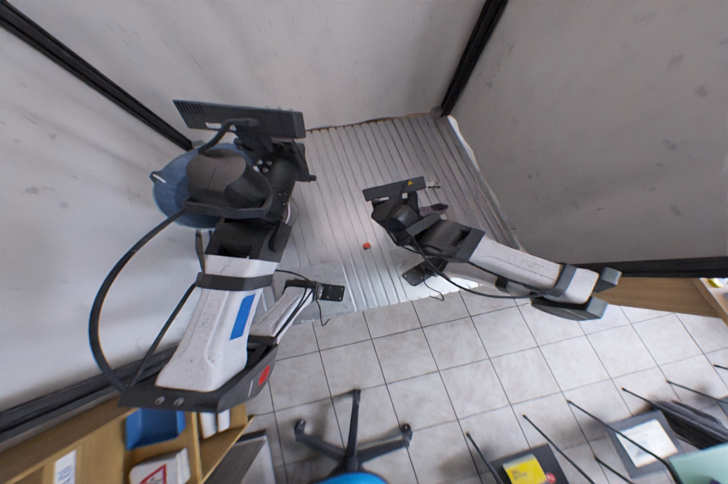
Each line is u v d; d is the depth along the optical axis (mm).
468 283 640
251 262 221
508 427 1282
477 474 1215
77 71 456
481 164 750
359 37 527
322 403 1299
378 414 1288
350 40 529
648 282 980
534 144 537
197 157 182
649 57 319
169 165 481
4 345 271
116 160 495
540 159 538
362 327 1427
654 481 1221
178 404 179
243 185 187
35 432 680
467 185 758
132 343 418
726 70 267
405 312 1459
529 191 599
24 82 379
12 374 276
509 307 1484
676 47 294
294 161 266
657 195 360
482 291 1510
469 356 1389
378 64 610
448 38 573
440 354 1389
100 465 778
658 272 357
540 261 274
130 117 574
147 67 497
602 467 1235
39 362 300
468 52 593
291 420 1271
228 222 245
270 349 298
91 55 460
